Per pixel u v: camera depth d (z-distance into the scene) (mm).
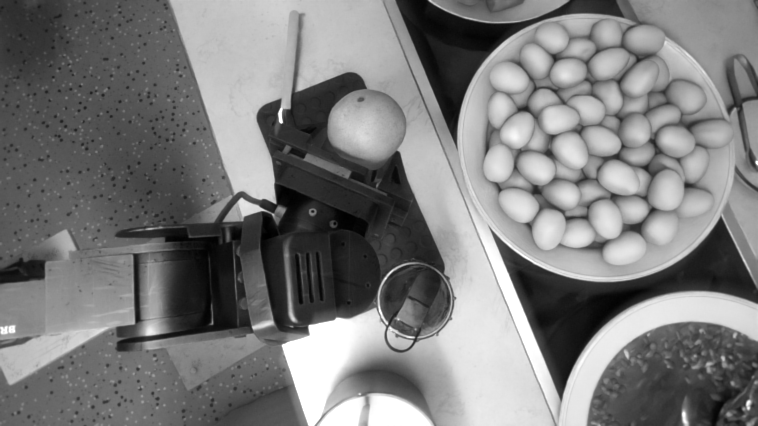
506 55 706
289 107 750
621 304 719
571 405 628
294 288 273
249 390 1548
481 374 701
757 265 728
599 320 715
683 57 704
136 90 1704
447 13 791
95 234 1623
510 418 692
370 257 319
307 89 764
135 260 289
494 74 672
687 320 657
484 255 729
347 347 706
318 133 413
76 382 1547
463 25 788
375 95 399
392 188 409
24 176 1652
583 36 717
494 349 707
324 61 776
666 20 792
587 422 637
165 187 1650
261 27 784
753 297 722
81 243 1618
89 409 1535
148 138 1677
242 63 774
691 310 653
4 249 1612
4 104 1692
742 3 798
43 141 1672
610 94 675
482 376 701
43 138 1674
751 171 746
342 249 307
